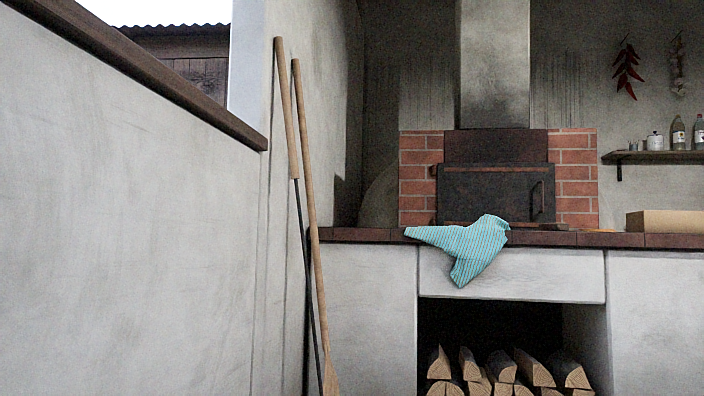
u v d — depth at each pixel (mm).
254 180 1433
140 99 855
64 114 678
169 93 941
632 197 3702
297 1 1910
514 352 2271
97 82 745
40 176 637
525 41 2413
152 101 893
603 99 3800
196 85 3131
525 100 2384
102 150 756
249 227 1395
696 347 1847
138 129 850
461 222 2329
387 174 2807
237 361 1317
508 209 2312
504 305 2540
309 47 2116
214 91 3110
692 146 3684
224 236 1219
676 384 1843
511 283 1953
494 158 2356
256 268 1467
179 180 992
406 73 4026
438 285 1990
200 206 1086
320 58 2344
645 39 3805
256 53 1529
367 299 2022
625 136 3752
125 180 814
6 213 587
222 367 1219
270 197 1586
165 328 946
